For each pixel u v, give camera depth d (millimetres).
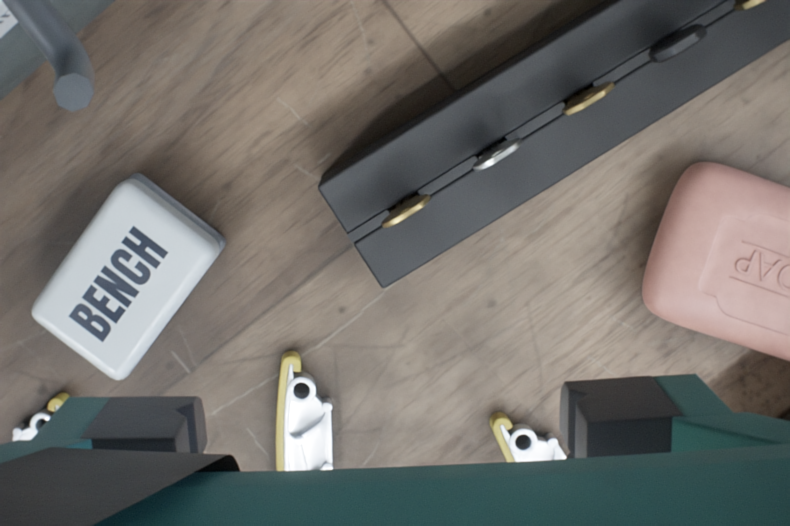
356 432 454
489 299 444
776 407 453
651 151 433
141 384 450
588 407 110
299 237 439
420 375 450
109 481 64
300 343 447
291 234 439
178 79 427
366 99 429
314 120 431
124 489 62
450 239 403
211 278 442
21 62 394
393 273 405
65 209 437
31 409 452
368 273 442
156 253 410
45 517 54
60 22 142
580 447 110
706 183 411
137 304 413
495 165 398
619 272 442
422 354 448
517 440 455
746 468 67
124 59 426
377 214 402
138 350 417
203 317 445
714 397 110
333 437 454
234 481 69
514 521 61
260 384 450
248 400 451
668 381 117
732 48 390
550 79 392
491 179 399
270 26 424
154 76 427
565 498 64
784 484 64
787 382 451
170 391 450
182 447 109
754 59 391
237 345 447
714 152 433
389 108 430
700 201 411
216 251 417
